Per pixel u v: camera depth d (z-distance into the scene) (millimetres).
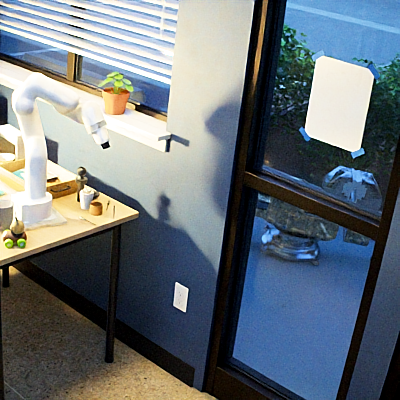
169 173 2759
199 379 2934
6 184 2895
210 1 2422
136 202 2930
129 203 2961
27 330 3205
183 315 2903
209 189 2637
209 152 2594
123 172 2940
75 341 3175
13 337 3140
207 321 2815
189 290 2842
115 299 2937
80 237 2587
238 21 2364
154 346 3075
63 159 3199
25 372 2923
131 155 2882
